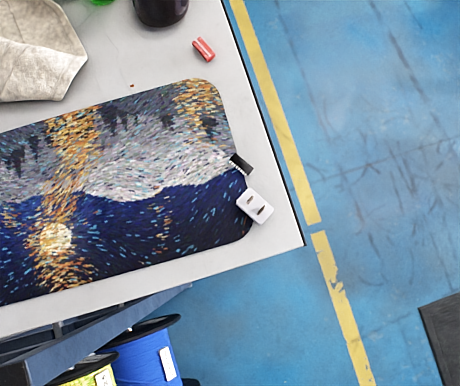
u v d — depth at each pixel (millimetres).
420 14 1371
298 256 1214
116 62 369
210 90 360
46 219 339
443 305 1176
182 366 1154
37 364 303
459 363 1142
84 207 341
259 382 1143
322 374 1146
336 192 1250
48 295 329
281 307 1185
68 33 369
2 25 368
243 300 1190
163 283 330
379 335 1165
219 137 351
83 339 398
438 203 1240
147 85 364
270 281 1200
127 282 330
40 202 342
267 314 1181
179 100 358
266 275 1204
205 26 375
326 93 1314
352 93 1314
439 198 1243
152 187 343
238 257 334
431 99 1308
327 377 1144
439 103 1305
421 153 1272
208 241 334
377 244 1218
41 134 354
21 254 333
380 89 1316
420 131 1287
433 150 1274
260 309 1184
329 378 1143
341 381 1141
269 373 1148
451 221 1229
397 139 1282
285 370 1149
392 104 1305
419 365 1146
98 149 350
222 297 1192
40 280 329
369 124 1293
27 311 326
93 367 577
